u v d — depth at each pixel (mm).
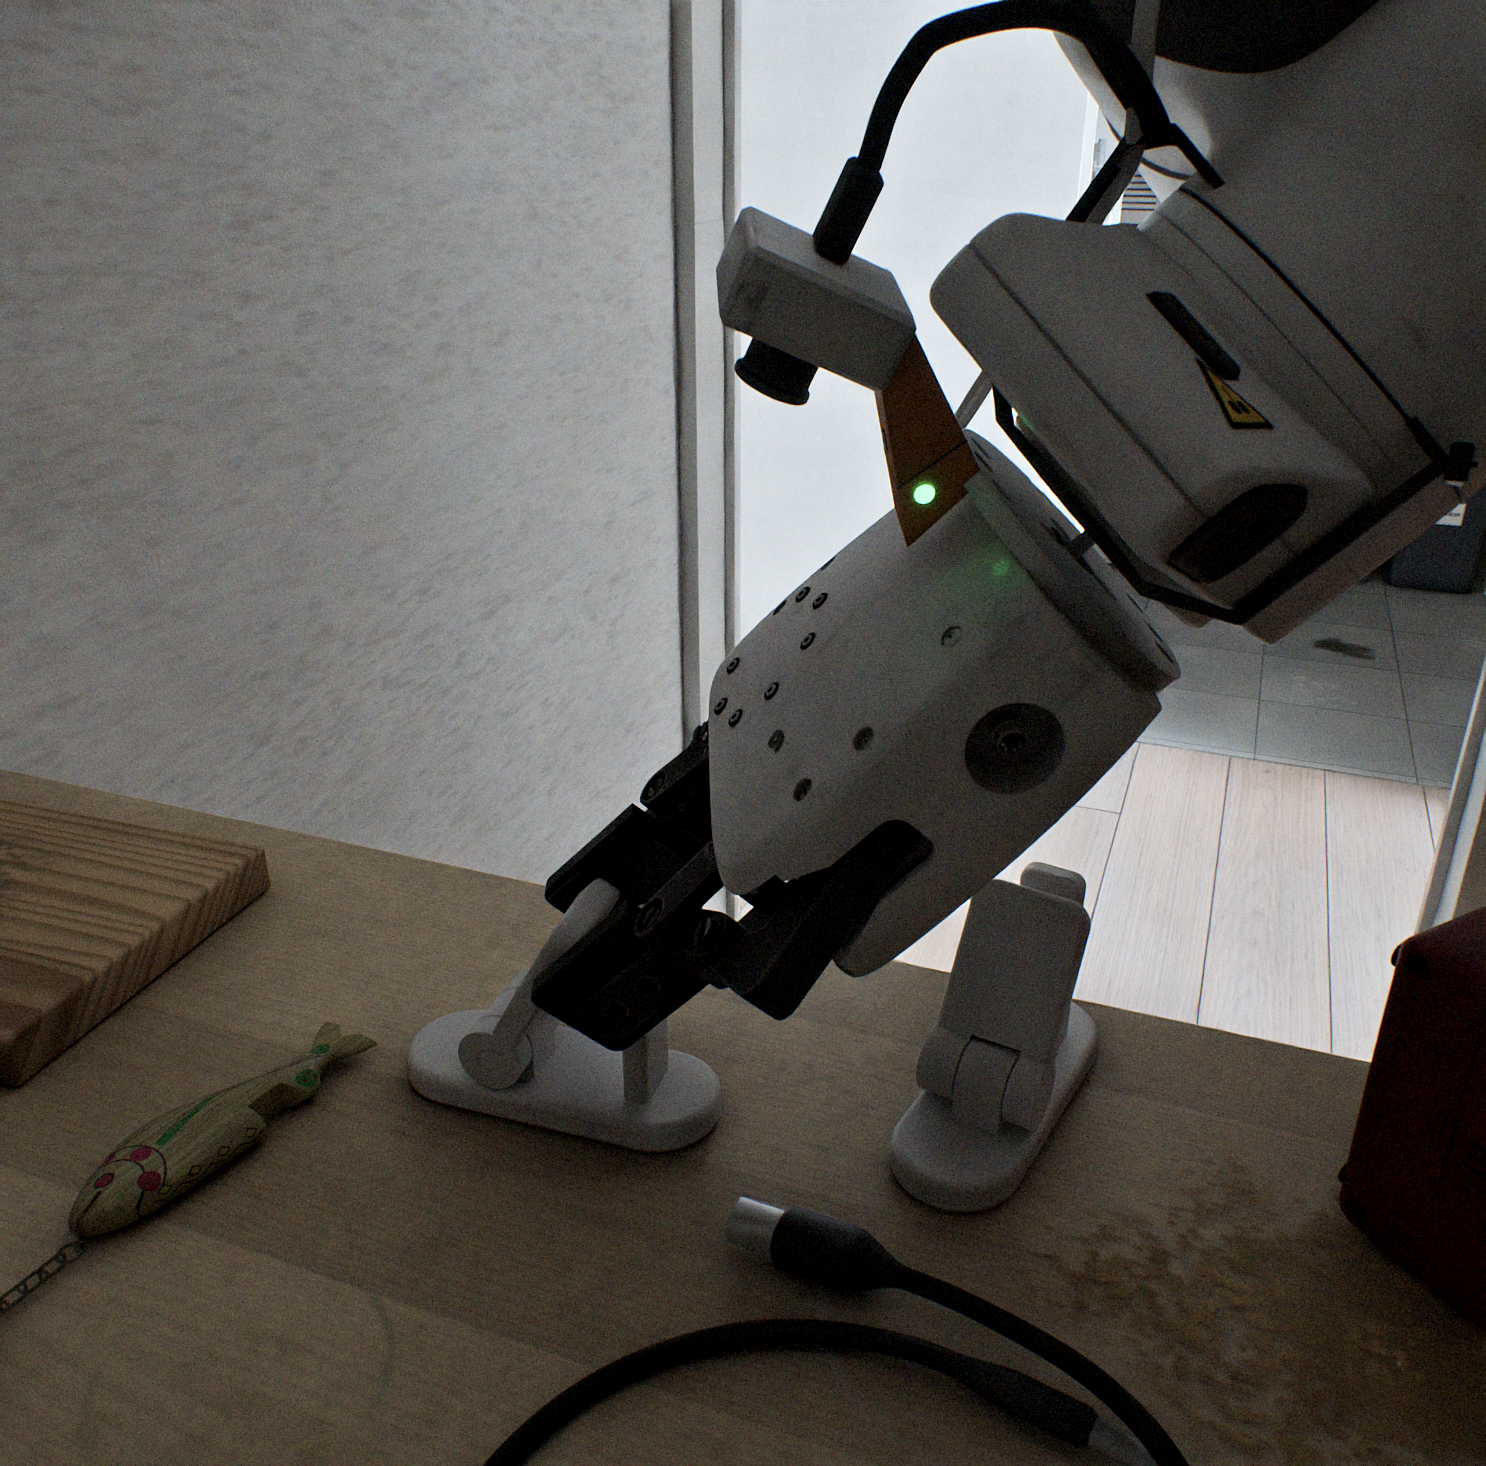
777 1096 384
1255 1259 330
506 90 971
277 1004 423
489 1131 370
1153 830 2399
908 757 273
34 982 403
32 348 633
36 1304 315
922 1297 319
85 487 675
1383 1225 327
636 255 1206
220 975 438
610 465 1223
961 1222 341
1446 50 229
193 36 694
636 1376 295
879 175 255
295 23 762
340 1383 296
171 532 734
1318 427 241
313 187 797
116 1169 340
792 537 2592
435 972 440
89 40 636
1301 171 244
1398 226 233
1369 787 2560
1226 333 243
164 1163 343
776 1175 355
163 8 674
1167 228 259
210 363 741
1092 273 224
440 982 435
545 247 1056
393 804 978
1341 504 242
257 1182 352
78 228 647
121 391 687
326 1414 289
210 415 747
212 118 715
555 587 1160
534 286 1050
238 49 725
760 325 252
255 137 746
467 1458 279
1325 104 246
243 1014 419
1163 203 271
